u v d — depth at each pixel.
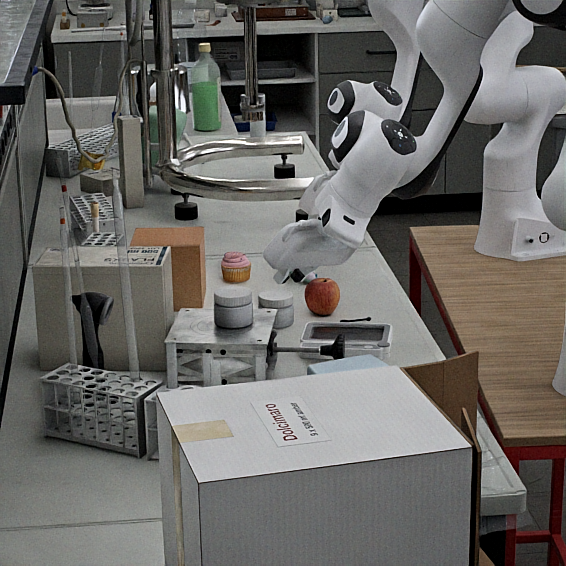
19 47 2.080
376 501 1.549
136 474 2.095
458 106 2.294
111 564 1.843
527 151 2.974
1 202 2.575
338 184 2.273
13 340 2.639
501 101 2.910
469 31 2.205
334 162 2.887
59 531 1.931
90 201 3.256
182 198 3.576
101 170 3.680
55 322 2.458
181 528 1.625
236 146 3.693
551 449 2.176
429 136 2.341
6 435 2.233
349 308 2.771
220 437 1.594
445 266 2.976
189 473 1.535
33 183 3.494
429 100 6.521
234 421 1.637
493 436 2.197
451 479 1.564
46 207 3.520
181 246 2.730
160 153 3.462
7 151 2.727
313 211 2.862
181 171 3.384
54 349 2.473
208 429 1.616
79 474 2.097
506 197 2.998
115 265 2.425
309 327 2.616
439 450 1.552
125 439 2.178
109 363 2.477
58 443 2.202
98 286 2.435
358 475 1.533
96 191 3.609
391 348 2.563
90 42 6.267
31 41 2.133
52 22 6.948
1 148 2.596
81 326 2.458
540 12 2.105
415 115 6.534
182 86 4.525
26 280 2.973
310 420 1.634
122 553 1.871
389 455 1.543
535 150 2.990
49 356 2.478
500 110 2.918
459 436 1.586
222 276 2.975
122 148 3.452
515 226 2.995
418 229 3.238
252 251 3.129
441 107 2.328
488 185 3.017
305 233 2.276
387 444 1.570
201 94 4.277
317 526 1.539
